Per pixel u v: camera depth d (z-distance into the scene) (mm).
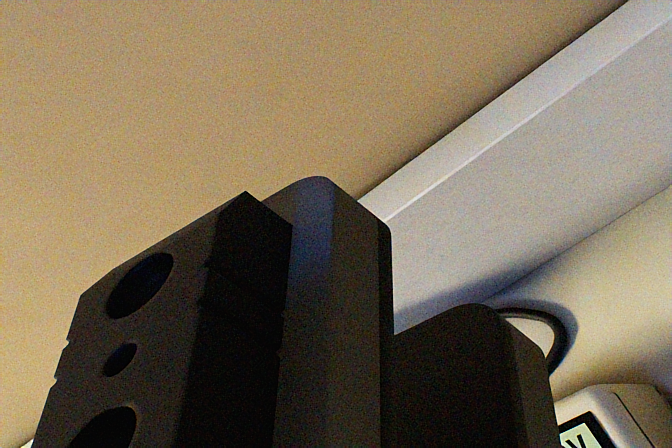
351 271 78
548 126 431
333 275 76
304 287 76
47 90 342
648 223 535
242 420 65
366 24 364
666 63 416
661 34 395
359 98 404
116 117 367
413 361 97
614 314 541
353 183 463
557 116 426
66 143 371
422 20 373
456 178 447
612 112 438
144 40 335
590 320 549
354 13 357
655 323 526
